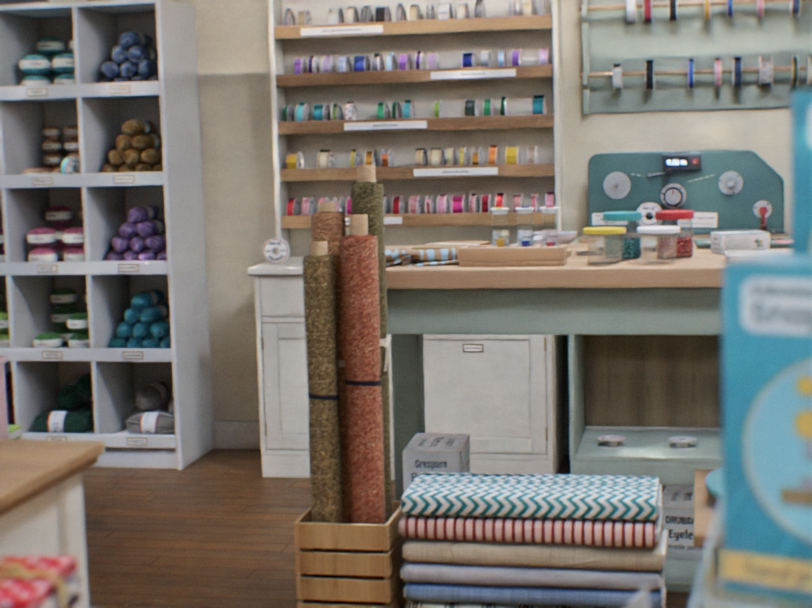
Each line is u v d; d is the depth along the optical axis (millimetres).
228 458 5271
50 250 5212
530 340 4718
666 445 4853
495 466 4794
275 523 4358
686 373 5060
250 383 5398
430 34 5088
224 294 5376
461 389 4791
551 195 5004
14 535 1607
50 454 1718
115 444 5142
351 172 5084
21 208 5233
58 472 1660
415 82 5000
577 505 2679
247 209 5317
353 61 5058
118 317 5330
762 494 845
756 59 4882
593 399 5137
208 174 5331
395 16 5007
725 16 4885
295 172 5124
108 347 5239
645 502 2657
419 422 3523
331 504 2808
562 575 2696
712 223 4793
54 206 5361
